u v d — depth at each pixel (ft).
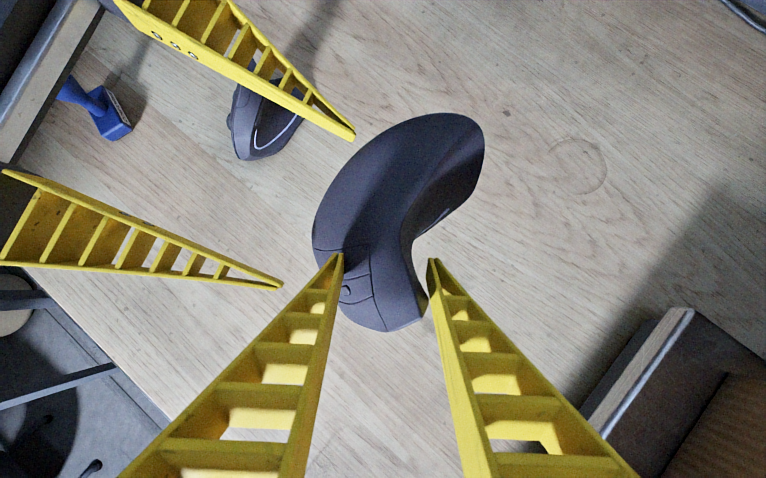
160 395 0.995
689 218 0.996
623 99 1.063
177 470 0.180
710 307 0.955
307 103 0.438
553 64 1.093
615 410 0.751
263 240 1.052
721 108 1.042
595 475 0.172
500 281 0.996
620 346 0.951
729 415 0.680
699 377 0.743
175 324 1.025
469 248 1.015
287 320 0.270
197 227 1.069
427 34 1.133
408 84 1.108
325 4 1.171
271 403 0.207
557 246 1.003
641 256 0.986
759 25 1.063
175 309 1.032
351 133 0.448
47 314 4.091
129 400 3.884
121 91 1.159
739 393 0.691
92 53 1.188
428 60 1.118
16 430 3.896
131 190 1.100
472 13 1.136
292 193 1.070
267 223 1.059
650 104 1.056
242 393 0.201
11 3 0.335
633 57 1.083
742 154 1.017
